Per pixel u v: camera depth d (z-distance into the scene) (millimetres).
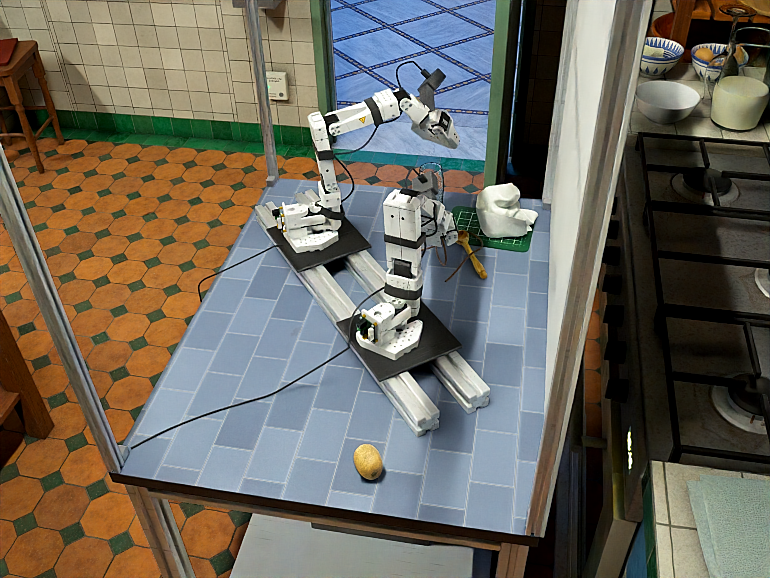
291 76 3279
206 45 3265
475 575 1599
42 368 2431
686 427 1081
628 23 587
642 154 1587
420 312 1334
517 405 1224
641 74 1913
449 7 4829
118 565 1889
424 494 1099
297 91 3320
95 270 2819
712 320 1197
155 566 1885
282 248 1488
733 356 1187
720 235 1433
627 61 602
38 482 2088
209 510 2008
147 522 1241
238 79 3340
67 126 3691
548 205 1641
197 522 1981
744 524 904
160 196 3198
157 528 1244
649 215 1415
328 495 1102
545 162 3297
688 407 1110
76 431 2226
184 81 3400
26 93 3614
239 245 1578
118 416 2268
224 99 3419
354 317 1328
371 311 1228
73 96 3571
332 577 1604
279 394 1256
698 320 1253
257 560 1639
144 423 1215
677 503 953
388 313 1223
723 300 1290
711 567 865
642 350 1203
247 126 3486
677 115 1654
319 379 1280
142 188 3251
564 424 885
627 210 1522
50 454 2162
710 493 936
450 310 1405
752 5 1927
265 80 1613
